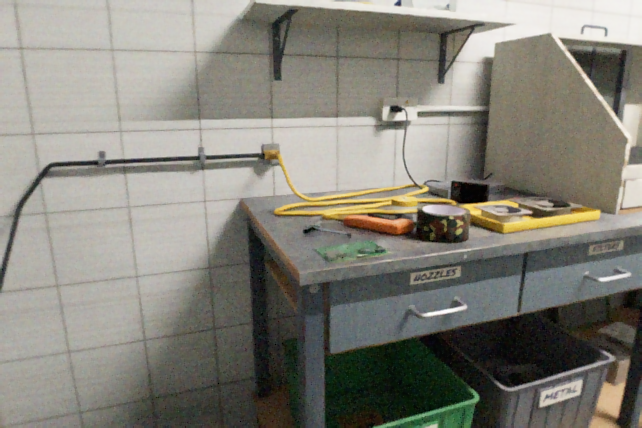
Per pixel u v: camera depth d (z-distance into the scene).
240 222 1.233
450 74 1.354
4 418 1.133
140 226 1.143
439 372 1.109
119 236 1.131
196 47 1.090
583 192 1.087
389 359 1.348
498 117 1.353
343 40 1.214
